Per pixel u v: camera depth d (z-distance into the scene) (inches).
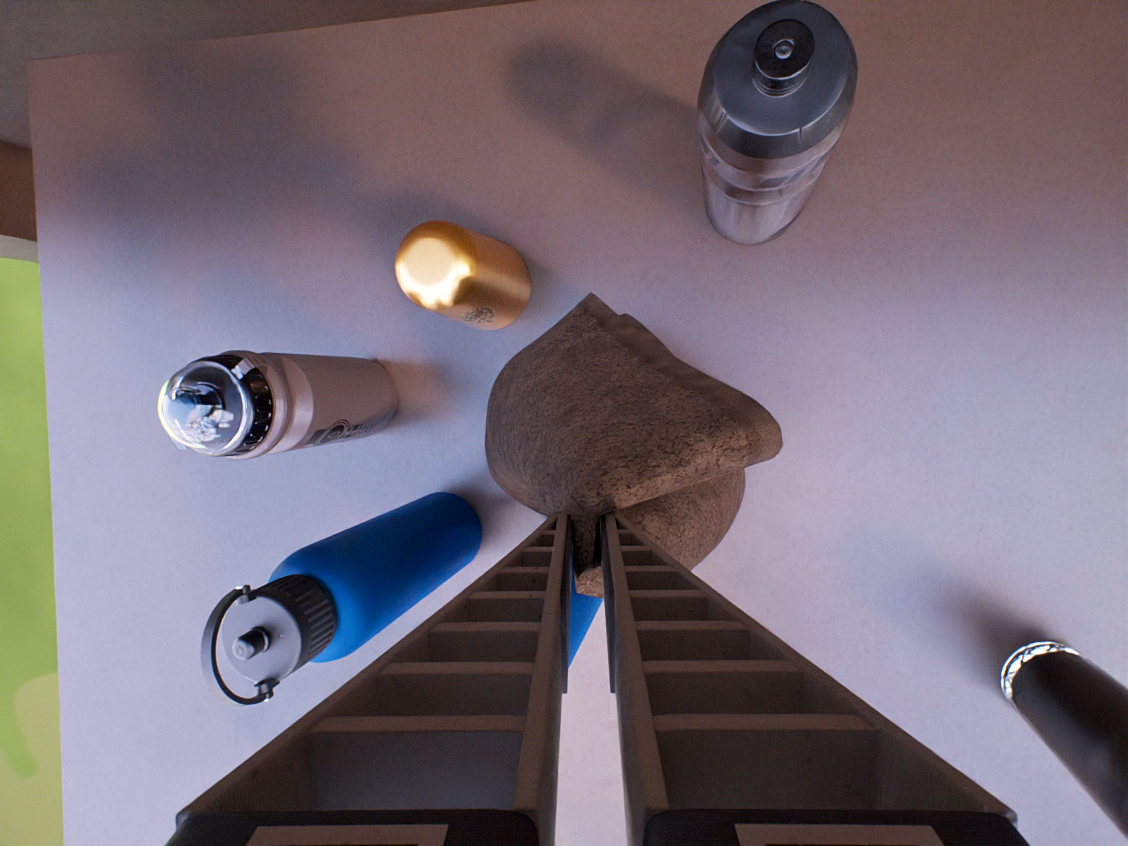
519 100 20.60
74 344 25.45
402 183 21.74
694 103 19.35
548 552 5.48
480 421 21.68
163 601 25.31
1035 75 17.28
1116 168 17.00
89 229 24.90
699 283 19.67
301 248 22.82
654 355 9.72
